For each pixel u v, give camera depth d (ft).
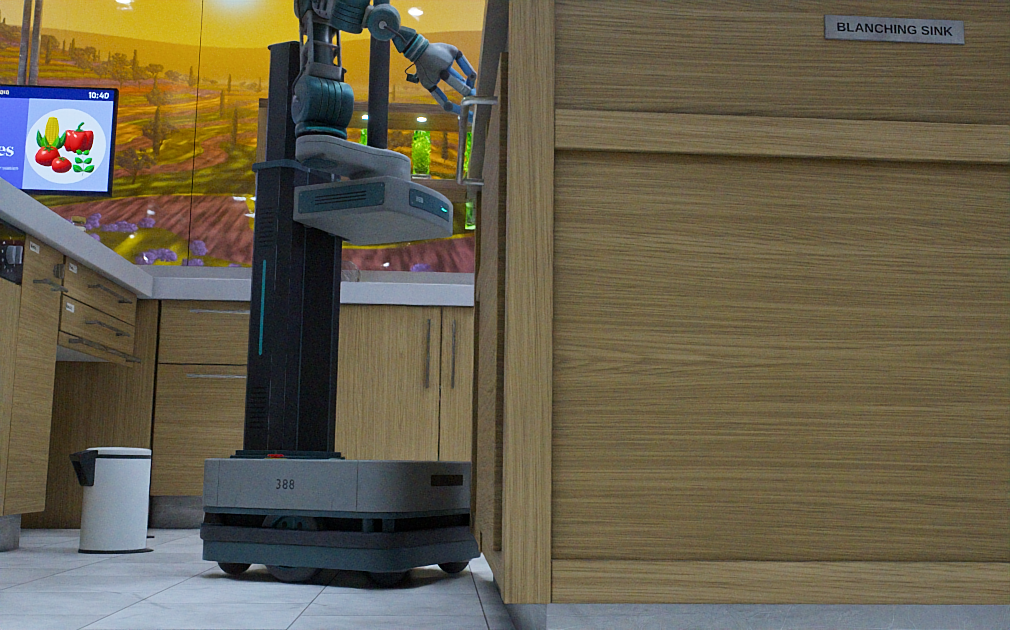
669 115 4.011
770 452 3.889
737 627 3.907
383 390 13.108
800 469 3.888
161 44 14.888
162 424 12.857
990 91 4.155
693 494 3.847
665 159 4.020
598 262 3.944
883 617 3.951
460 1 15.298
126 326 12.310
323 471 7.106
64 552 9.381
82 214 14.471
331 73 7.838
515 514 3.746
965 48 4.174
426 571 8.105
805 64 4.115
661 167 4.014
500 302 4.125
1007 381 3.993
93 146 13.719
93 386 12.862
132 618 5.506
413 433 13.060
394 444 13.024
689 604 3.907
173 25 14.940
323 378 8.285
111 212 14.503
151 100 14.765
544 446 3.787
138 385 12.902
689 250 3.976
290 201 8.047
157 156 14.659
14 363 9.093
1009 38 4.194
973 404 3.971
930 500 3.907
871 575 3.819
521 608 4.959
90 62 14.778
